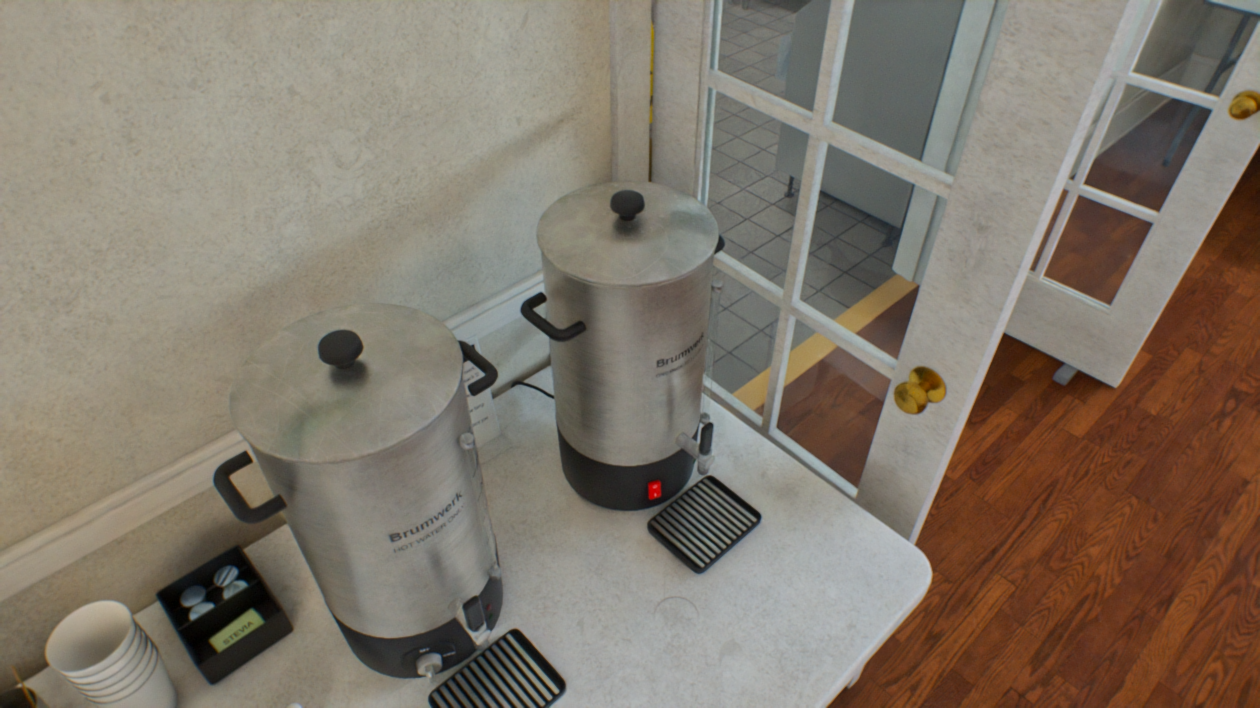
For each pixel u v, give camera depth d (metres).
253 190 1.015
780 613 1.173
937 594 2.021
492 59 1.163
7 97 0.795
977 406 2.496
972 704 1.819
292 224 1.076
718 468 1.369
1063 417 2.464
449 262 1.301
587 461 1.225
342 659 1.118
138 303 0.987
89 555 1.116
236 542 1.288
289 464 0.782
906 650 1.912
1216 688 1.849
